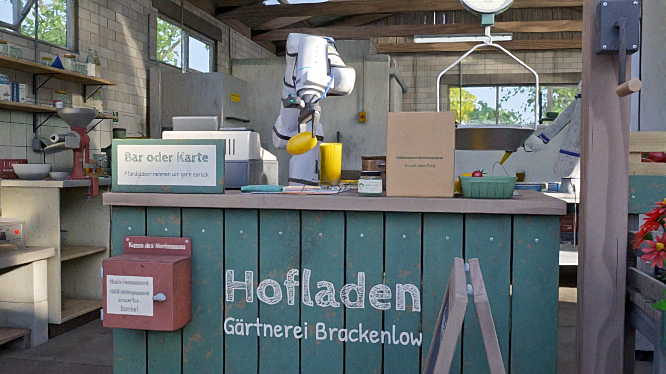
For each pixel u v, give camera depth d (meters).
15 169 3.567
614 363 1.419
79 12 4.806
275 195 1.676
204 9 7.213
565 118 4.826
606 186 1.409
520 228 1.568
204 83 5.735
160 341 1.760
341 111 7.793
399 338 1.634
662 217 1.135
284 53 10.082
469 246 1.593
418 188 1.635
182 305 1.678
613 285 1.414
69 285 4.035
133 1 5.609
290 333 1.689
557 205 1.521
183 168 1.729
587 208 1.419
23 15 4.134
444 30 8.371
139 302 1.636
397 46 9.743
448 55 9.681
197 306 1.736
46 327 3.428
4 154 4.004
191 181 1.726
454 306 0.977
